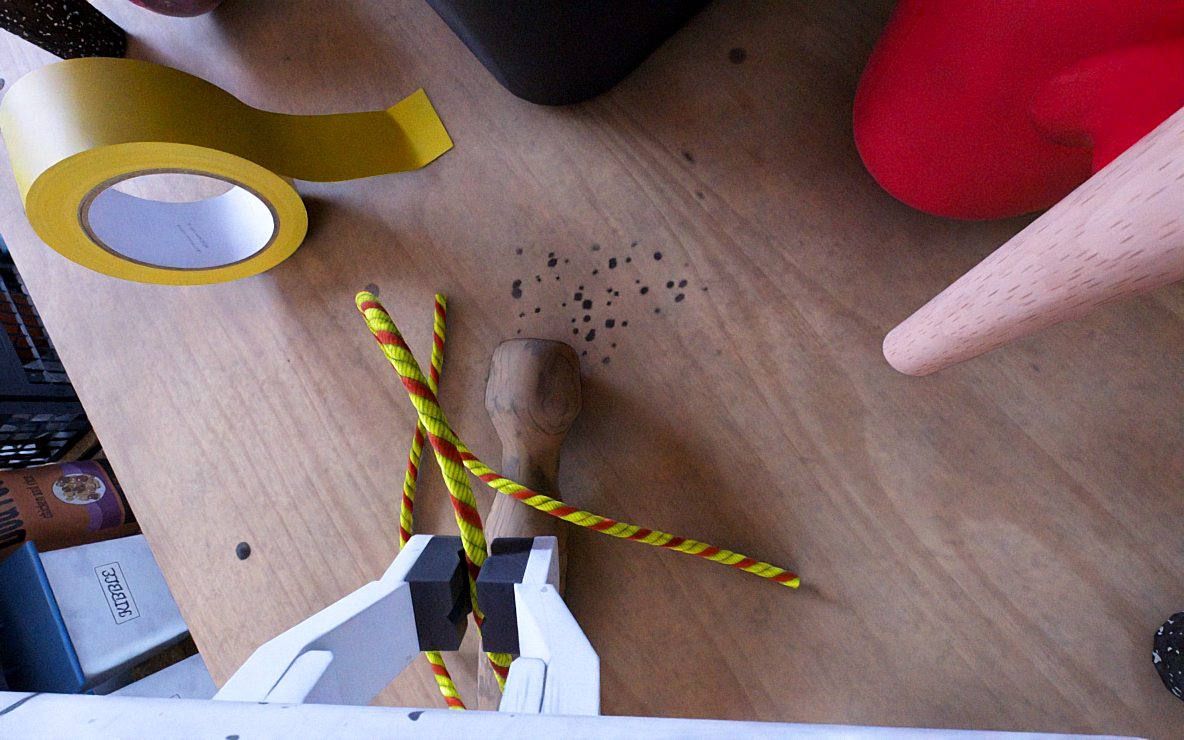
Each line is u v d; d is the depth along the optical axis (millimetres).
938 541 149
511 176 193
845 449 157
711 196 175
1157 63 74
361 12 218
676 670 162
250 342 214
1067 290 79
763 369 165
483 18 141
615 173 184
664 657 163
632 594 168
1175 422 139
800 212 167
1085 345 145
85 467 1139
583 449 176
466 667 178
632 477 172
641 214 180
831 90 169
